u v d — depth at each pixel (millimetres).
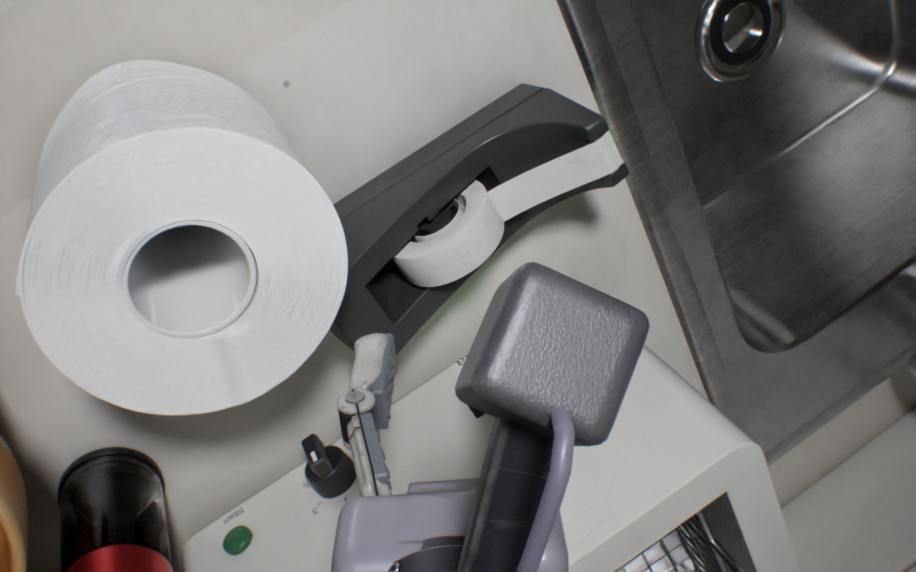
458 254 374
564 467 121
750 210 703
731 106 694
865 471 663
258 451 456
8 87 333
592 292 134
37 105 340
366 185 408
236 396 319
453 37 397
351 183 409
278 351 319
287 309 312
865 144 705
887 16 717
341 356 450
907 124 702
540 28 412
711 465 345
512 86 420
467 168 388
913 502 626
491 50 407
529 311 131
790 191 700
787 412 618
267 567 405
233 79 366
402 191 385
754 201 709
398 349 389
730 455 346
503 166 396
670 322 533
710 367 560
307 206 298
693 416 367
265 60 368
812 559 628
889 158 682
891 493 640
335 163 402
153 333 296
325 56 378
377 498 204
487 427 415
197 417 432
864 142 707
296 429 459
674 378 391
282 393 446
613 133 451
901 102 723
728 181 728
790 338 592
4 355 379
